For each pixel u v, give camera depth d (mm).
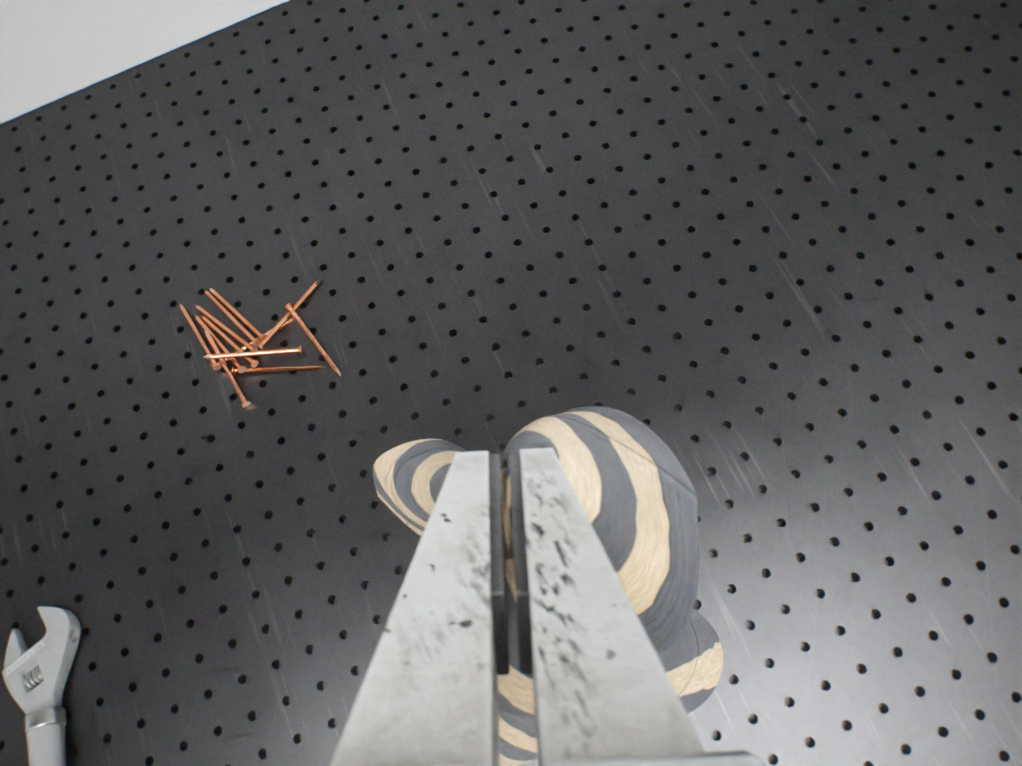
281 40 726
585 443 183
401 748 88
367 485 570
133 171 695
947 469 524
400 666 98
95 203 688
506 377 595
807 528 522
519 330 597
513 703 225
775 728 484
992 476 519
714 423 554
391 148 669
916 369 550
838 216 597
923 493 521
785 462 539
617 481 181
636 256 606
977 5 647
